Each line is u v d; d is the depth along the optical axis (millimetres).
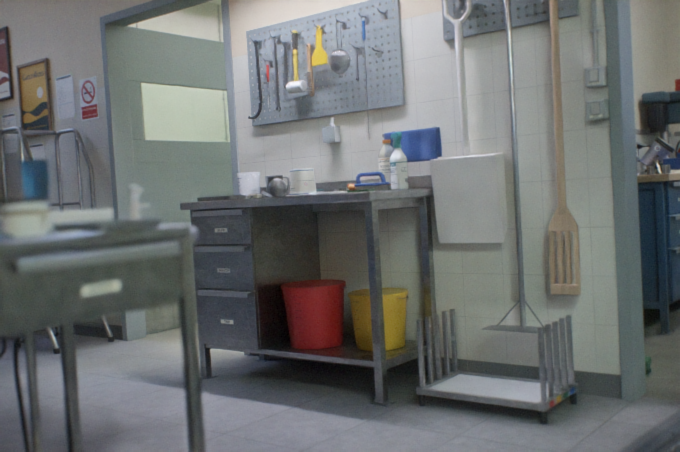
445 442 2696
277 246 3740
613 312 3087
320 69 3905
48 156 5541
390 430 2868
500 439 2693
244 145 4307
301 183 3642
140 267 1590
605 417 2870
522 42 3245
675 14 6725
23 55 5651
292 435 2878
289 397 3425
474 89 3399
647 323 4643
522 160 3282
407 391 3408
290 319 3605
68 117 5348
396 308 3438
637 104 6091
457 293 3526
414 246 3653
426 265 3532
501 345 3406
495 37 3319
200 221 3807
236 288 3682
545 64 3189
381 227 3764
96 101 5130
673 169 4737
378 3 3658
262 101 4118
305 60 3962
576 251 3077
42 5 5452
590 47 3069
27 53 5616
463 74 3359
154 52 5373
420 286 3648
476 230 3380
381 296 3216
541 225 3250
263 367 4064
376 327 3206
